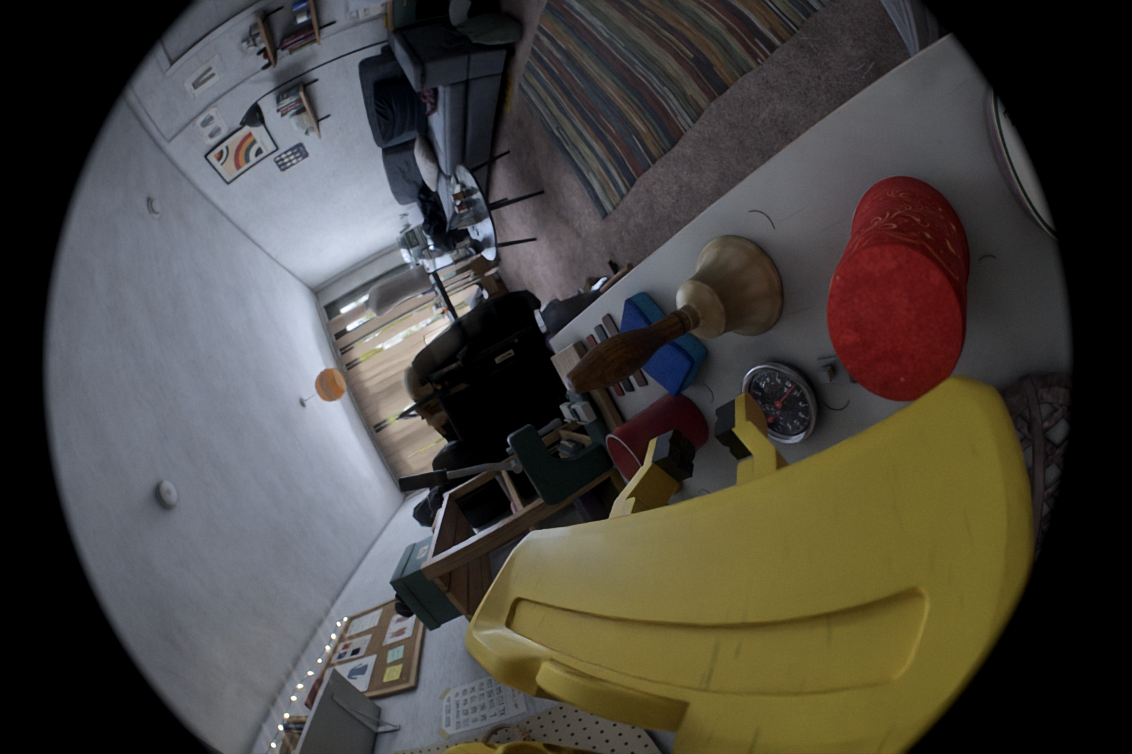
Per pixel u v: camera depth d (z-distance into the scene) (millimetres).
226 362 1294
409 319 3887
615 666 58
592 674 58
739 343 244
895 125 56
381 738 316
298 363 2443
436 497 1416
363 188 2573
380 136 1771
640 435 325
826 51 274
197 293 1070
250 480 1147
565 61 998
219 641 336
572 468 571
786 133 540
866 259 55
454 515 1115
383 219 3273
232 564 693
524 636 93
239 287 1656
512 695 464
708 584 57
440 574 608
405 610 664
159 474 481
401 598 671
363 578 1509
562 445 1209
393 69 1236
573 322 540
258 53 513
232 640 405
